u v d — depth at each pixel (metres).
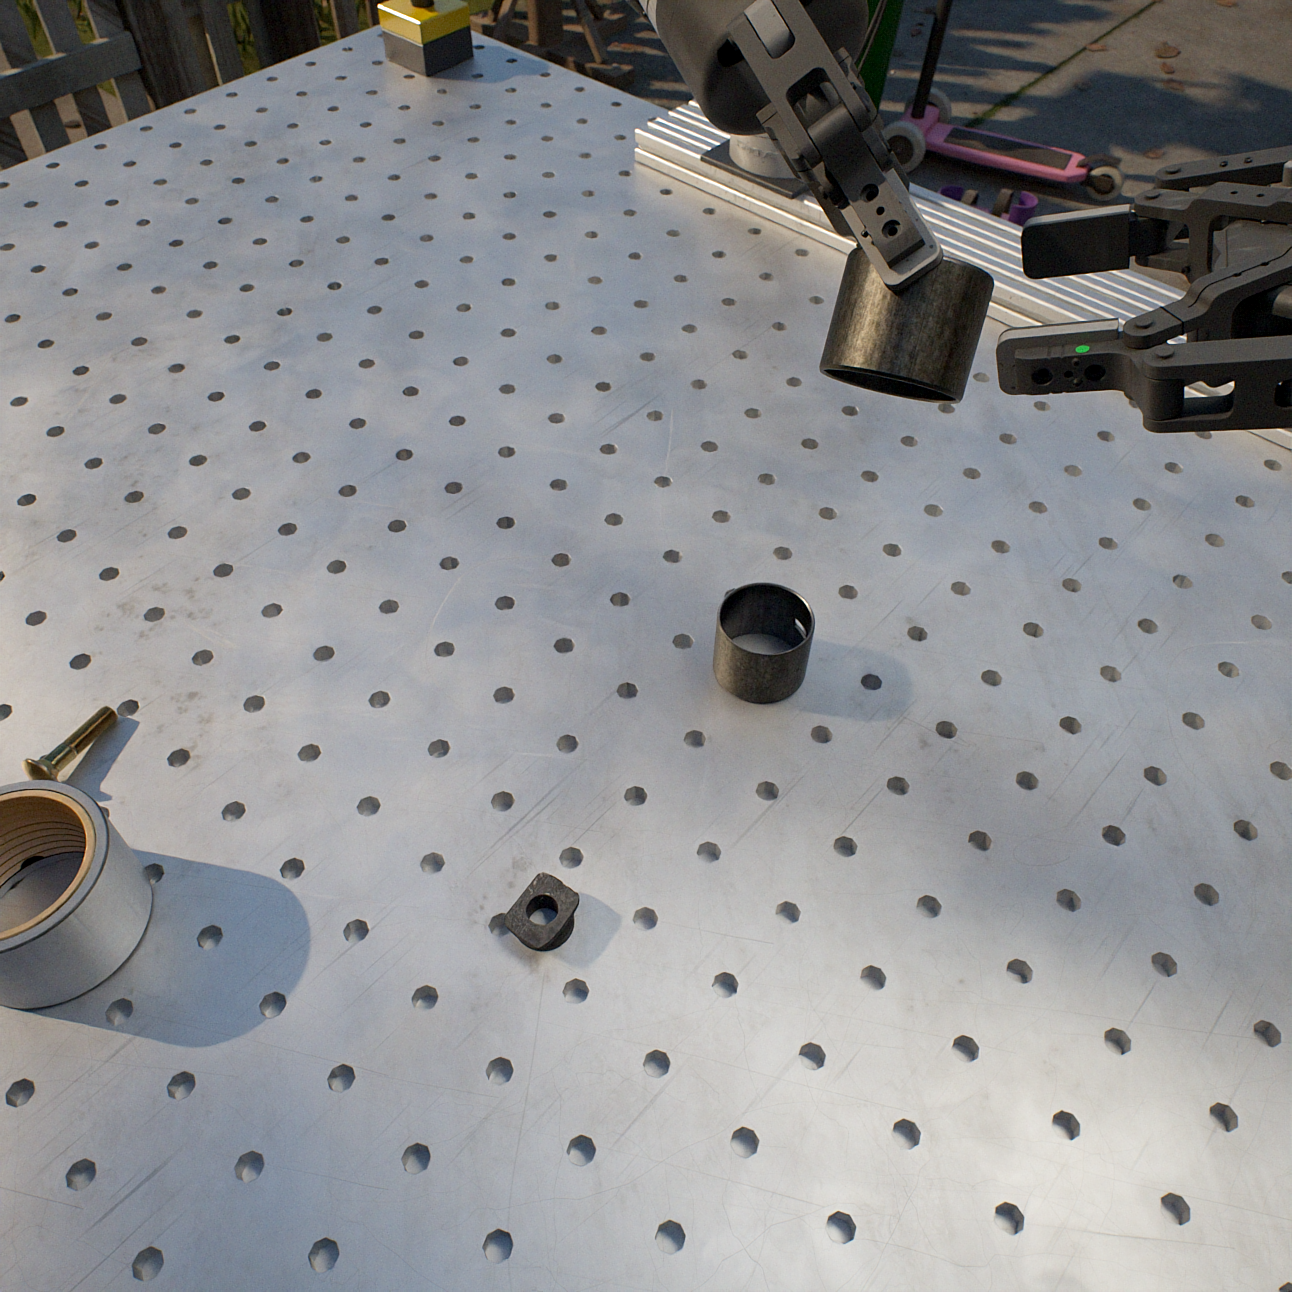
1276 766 0.608
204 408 0.793
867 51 0.956
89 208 0.971
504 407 0.796
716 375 0.822
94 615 0.666
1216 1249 0.450
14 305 0.875
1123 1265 0.446
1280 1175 0.468
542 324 0.863
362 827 0.574
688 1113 0.483
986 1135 0.478
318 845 0.567
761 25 0.367
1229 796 0.590
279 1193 0.461
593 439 0.774
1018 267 0.865
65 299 0.880
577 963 0.527
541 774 0.596
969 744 0.610
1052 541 0.713
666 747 0.607
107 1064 0.495
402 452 0.768
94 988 0.517
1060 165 2.596
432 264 0.916
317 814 0.579
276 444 0.768
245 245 0.933
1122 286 0.849
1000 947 0.534
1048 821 0.579
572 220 0.963
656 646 0.654
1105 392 0.813
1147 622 0.673
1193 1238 0.453
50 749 0.604
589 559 0.699
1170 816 0.581
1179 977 0.525
